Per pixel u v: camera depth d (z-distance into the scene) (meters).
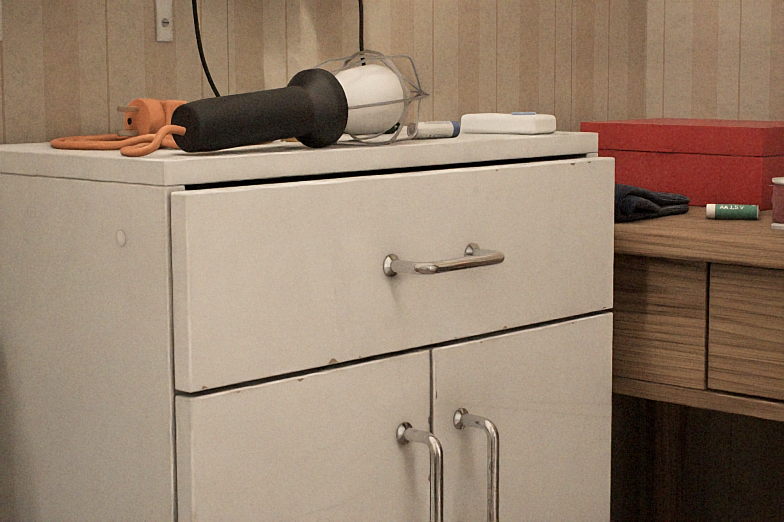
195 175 1.092
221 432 1.102
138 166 1.091
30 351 1.203
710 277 1.441
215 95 1.421
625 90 1.936
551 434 1.384
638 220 1.540
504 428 1.335
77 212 1.145
